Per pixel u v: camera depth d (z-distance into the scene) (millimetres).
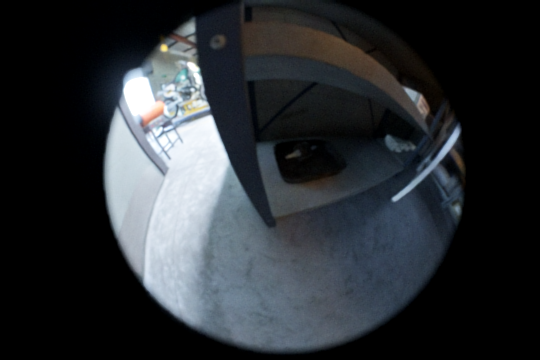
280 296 220
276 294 226
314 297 210
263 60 54
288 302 200
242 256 328
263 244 374
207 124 1342
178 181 558
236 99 62
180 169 644
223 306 144
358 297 166
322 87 437
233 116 72
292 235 406
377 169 493
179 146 922
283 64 72
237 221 434
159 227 297
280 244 378
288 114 542
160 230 288
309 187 404
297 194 382
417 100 154
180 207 428
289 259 334
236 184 578
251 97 402
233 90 56
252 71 105
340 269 286
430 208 357
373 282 197
